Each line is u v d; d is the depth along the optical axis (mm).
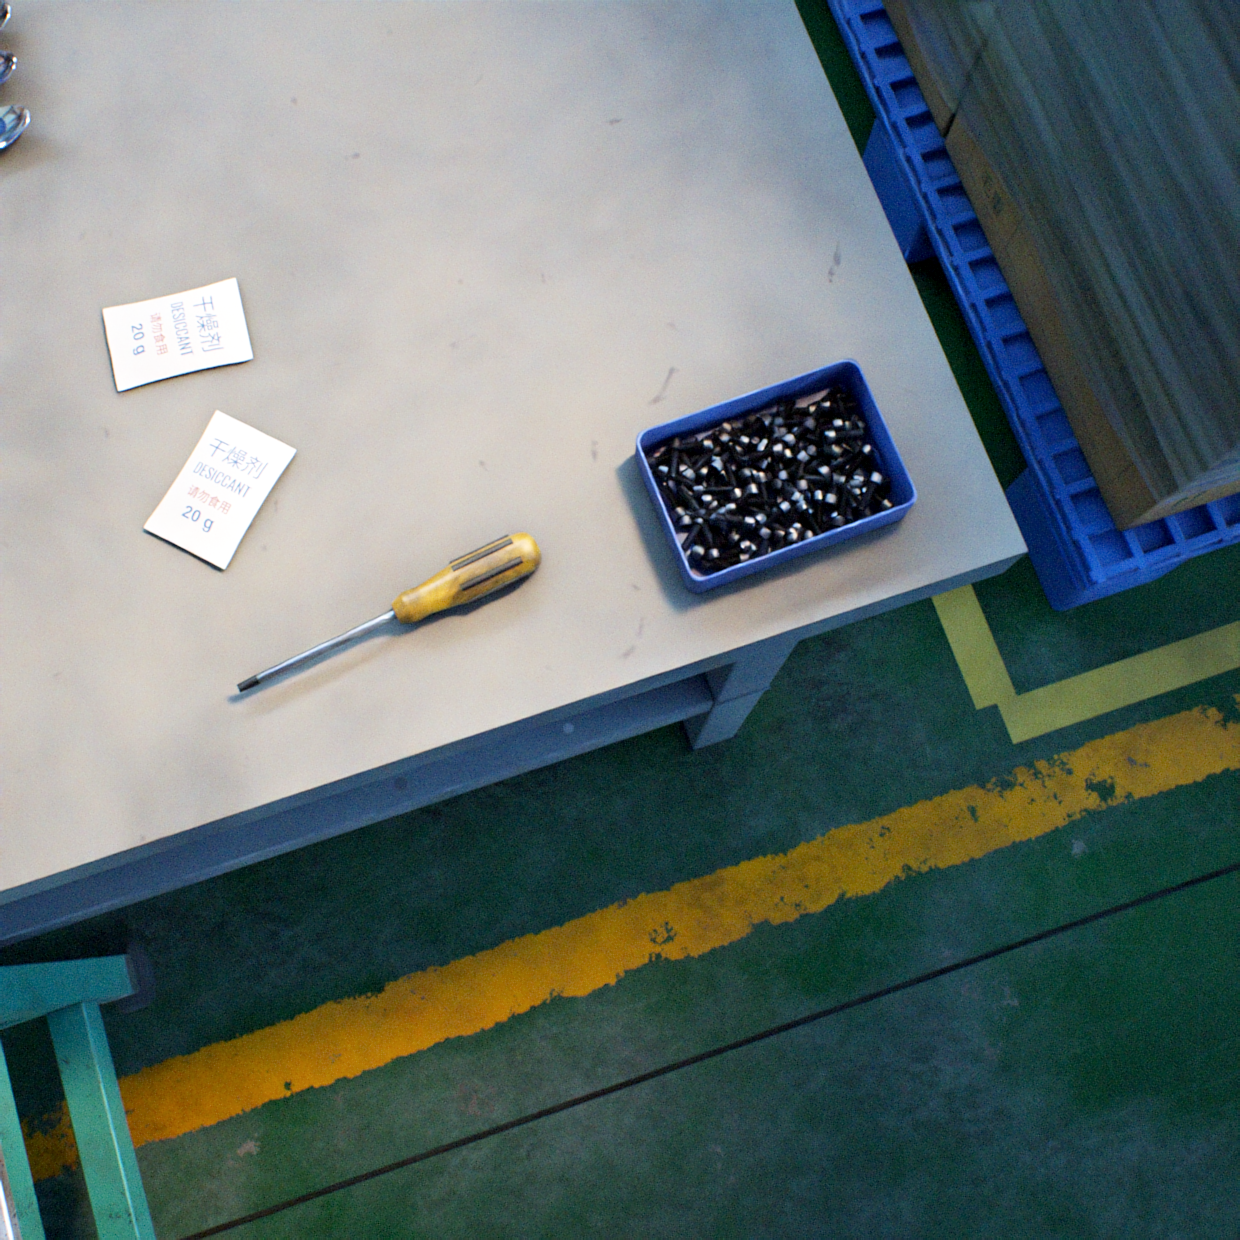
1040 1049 1329
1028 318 1361
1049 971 1347
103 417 848
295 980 1344
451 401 852
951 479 840
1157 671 1421
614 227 881
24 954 1349
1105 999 1341
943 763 1398
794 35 917
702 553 808
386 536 830
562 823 1382
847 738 1404
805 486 820
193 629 815
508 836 1379
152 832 786
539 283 871
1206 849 1377
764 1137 1309
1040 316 1333
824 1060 1327
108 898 1041
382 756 797
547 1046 1329
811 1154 1306
